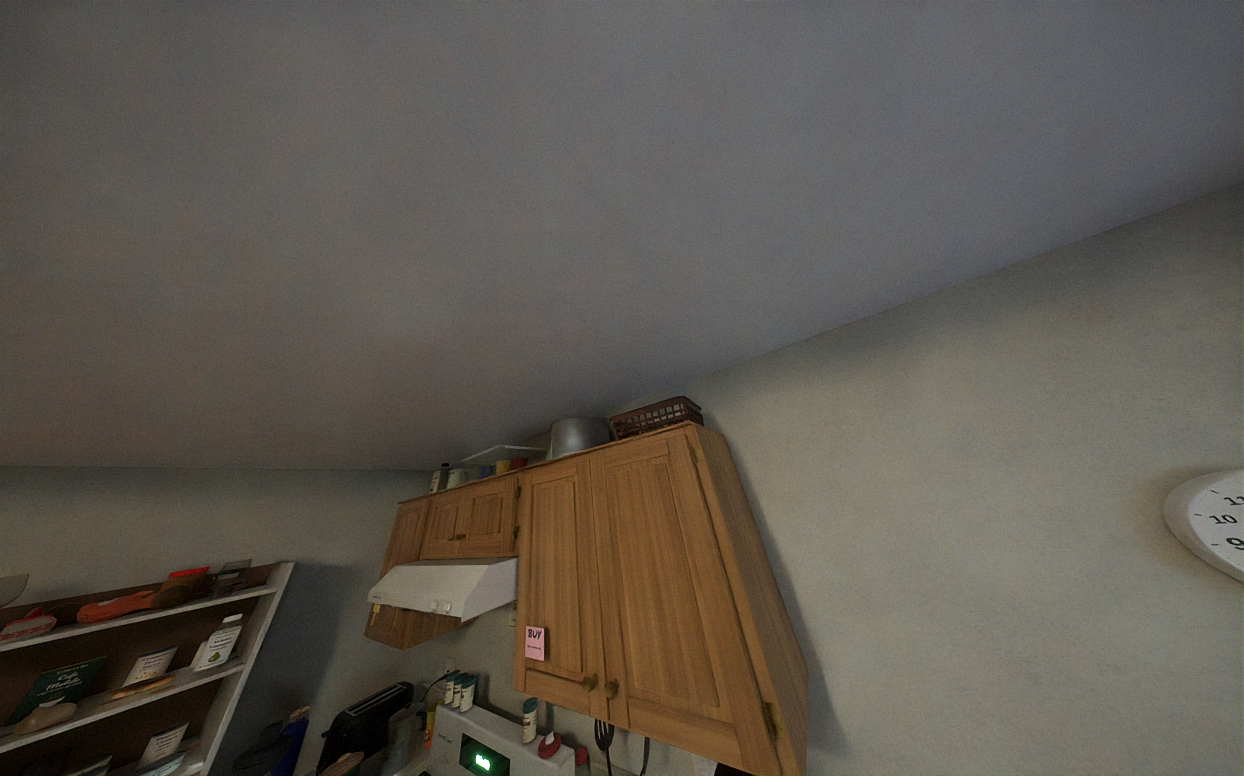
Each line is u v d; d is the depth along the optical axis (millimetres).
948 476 598
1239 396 449
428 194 355
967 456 593
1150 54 321
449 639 1334
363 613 1465
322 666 1296
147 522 1103
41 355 517
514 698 1017
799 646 634
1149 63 329
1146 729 402
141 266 391
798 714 470
